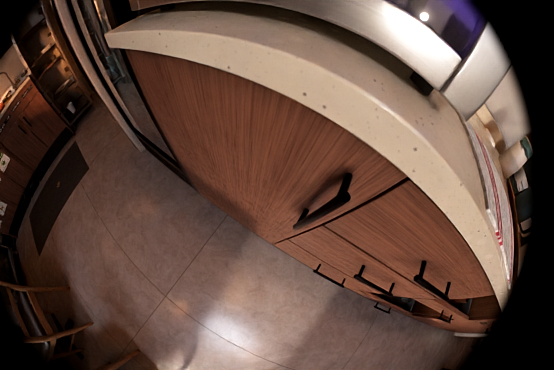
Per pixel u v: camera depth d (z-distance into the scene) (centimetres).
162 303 68.9
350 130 9.3
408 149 7.2
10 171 42.0
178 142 41.1
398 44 6.0
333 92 8.1
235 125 20.9
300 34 9.9
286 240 53.9
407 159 7.6
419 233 13.5
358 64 8.5
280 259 84.7
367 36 7.1
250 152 24.0
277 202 32.5
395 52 6.6
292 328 67.6
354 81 7.2
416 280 14.3
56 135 89.9
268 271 81.7
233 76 14.5
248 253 85.4
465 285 9.7
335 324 67.5
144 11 17.7
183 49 11.3
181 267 79.2
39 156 76.4
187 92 20.9
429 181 7.2
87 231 79.1
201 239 86.8
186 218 91.0
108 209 87.9
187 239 86.1
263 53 8.5
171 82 21.0
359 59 9.1
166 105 28.1
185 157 48.1
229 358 57.6
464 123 8.9
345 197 13.3
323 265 53.8
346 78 7.2
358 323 66.4
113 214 87.0
